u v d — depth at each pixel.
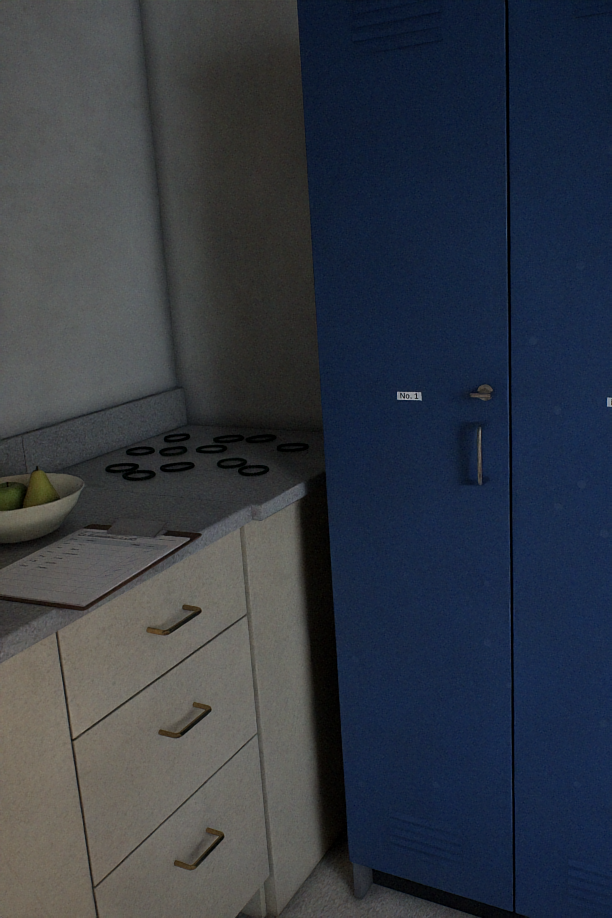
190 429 2.322
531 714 1.576
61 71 1.964
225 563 1.620
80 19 2.004
